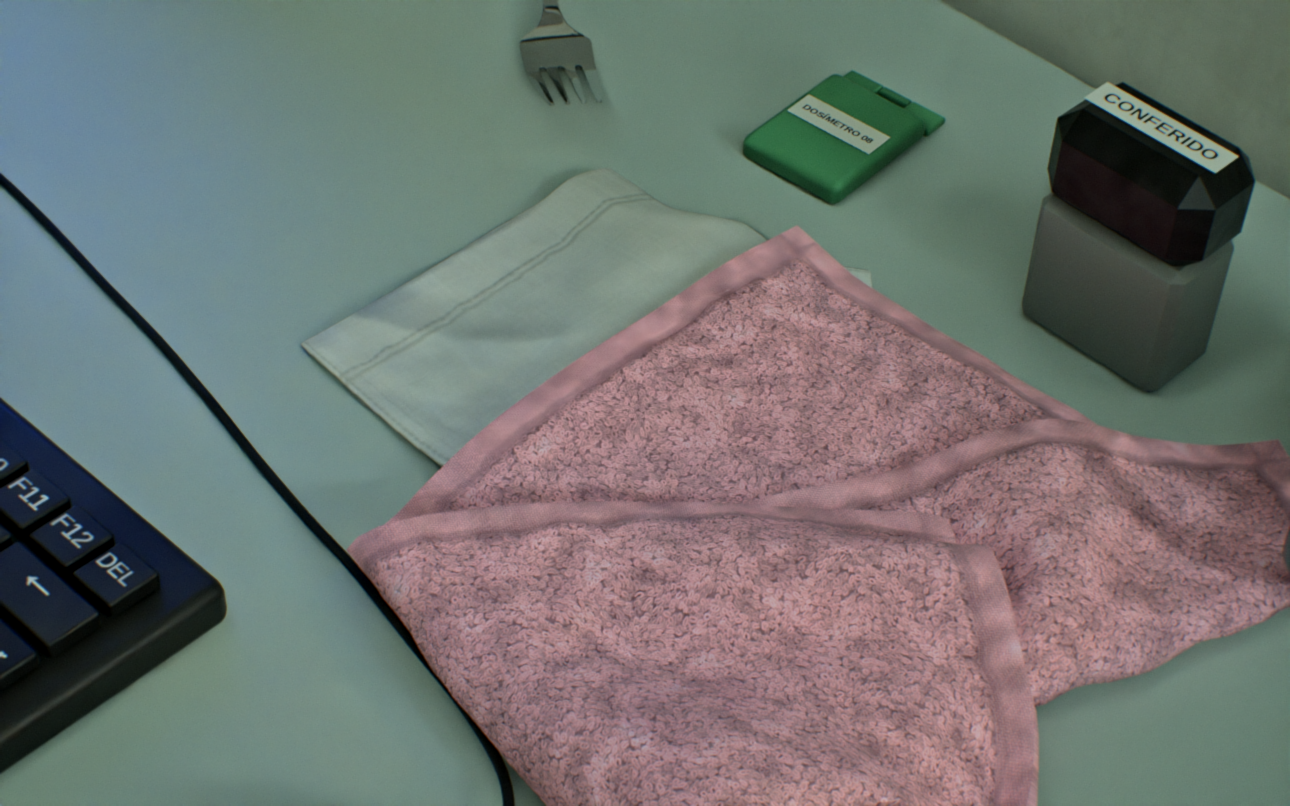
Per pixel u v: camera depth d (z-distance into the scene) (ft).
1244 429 2.274
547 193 2.493
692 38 2.700
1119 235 2.231
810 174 2.489
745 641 1.954
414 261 2.408
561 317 2.307
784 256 2.366
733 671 1.929
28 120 2.551
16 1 2.706
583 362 2.231
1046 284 2.323
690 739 1.812
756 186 2.513
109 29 2.674
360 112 2.581
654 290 2.325
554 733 1.855
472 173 2.512
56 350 2.296
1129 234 2.196
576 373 2.222
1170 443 2.221
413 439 2.211
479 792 1.939
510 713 1.890
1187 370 2.331
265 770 1.947
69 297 2.351
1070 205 2.260
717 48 2.688
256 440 2.218
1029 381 2.312
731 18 2.731
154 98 2.586
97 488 2.100
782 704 1.886
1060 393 2.301
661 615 1.974
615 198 2.450
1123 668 2.005
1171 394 2.306
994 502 2.100
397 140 2.548
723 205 2.489
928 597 1.961
